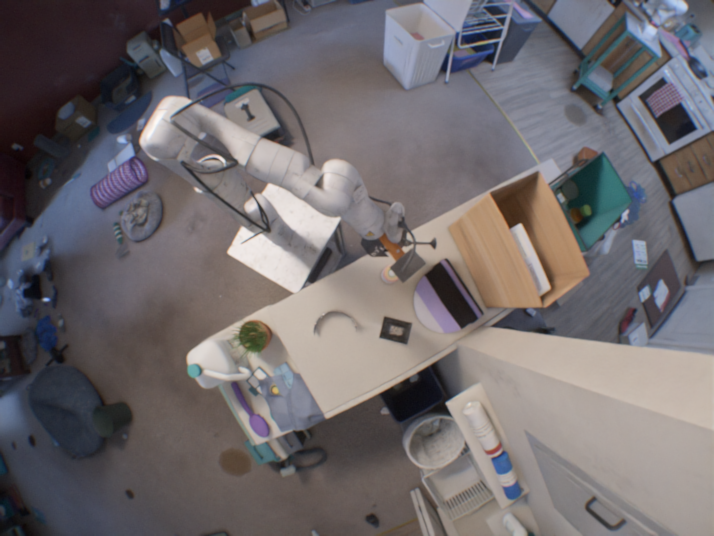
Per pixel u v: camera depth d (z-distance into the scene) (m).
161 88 2.064
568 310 1.819
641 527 0.208
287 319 0.901
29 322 1.758
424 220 1.894
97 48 1.560
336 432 1.712
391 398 1.681
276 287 1.832
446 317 0.869
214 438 1.688
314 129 1.980
